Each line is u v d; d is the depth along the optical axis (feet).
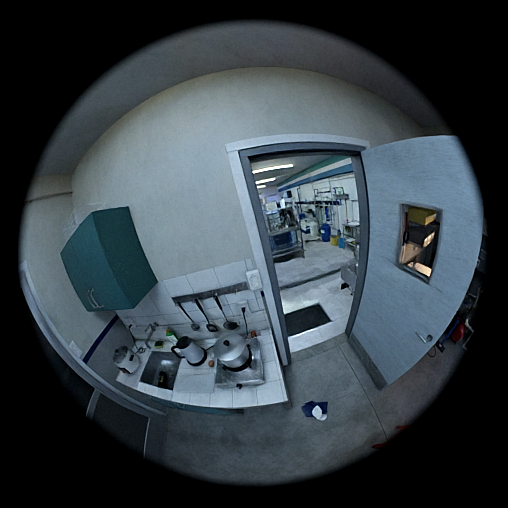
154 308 2.913
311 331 5.487
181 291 2.783
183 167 1.967
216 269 2.669
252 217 2.359
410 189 1.199
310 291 8.136
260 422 2.225
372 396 1.690
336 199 12.200
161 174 1.951
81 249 1.248
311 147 1.995
